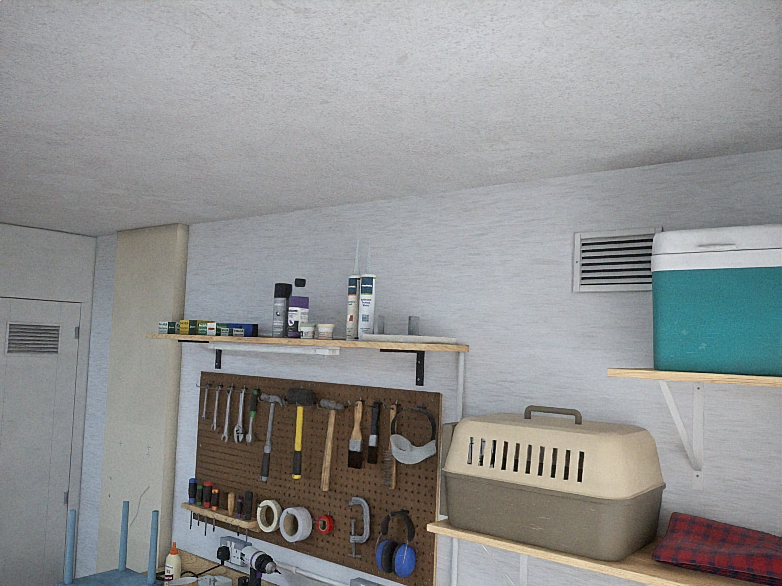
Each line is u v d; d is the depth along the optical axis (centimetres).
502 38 111.9
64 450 346.3
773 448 160.7
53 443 342.1
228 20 109.2
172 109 153.4
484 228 214.4
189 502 283.4
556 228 199.3
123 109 154.6
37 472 335.8
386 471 227.6
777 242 135.5
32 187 242.7
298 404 248.7
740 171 169.7
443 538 215.0
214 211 276.1
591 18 104.0
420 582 215.9
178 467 302.4
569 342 194.2
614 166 186.4
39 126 169.7
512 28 108.3
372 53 119.7
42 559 337.0
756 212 166.8
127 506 280.4
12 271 328.1
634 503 154.8
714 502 167.7
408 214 233.5
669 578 141.7
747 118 144.7
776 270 135.2
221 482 279.5
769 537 149.0
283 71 129.3
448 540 213.8
